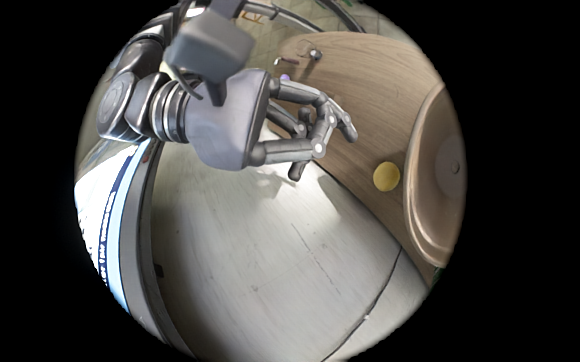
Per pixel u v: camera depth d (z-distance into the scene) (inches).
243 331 3.16
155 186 9.94
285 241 8.33
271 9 8.08
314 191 12.48
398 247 7.19
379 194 9.21
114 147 13.92
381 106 6.67
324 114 3.80
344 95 9.31
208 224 8.45
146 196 3.93
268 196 11.35
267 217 9.72
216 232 8.11
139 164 4.80
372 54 4.58
